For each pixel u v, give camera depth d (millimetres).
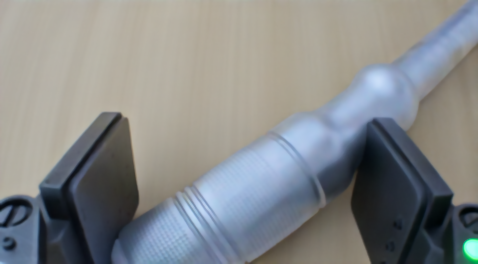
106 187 78
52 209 61
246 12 134
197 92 122
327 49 128
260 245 83
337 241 104
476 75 125
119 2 136
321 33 130
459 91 122
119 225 86
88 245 66
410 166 67
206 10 134
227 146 115
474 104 120
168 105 120
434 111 119
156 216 84
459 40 105
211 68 125
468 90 123
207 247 79
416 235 62
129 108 120
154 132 117
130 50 128
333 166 86
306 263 102
